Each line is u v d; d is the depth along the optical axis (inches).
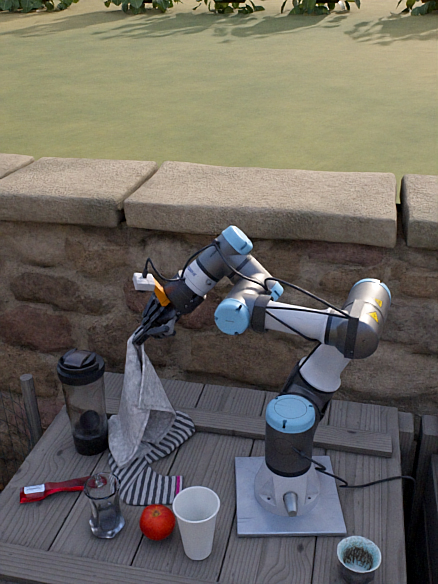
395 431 55.13
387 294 44.07
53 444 54.21
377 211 54.27
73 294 64.72
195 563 43.29
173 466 51.62
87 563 42.59
